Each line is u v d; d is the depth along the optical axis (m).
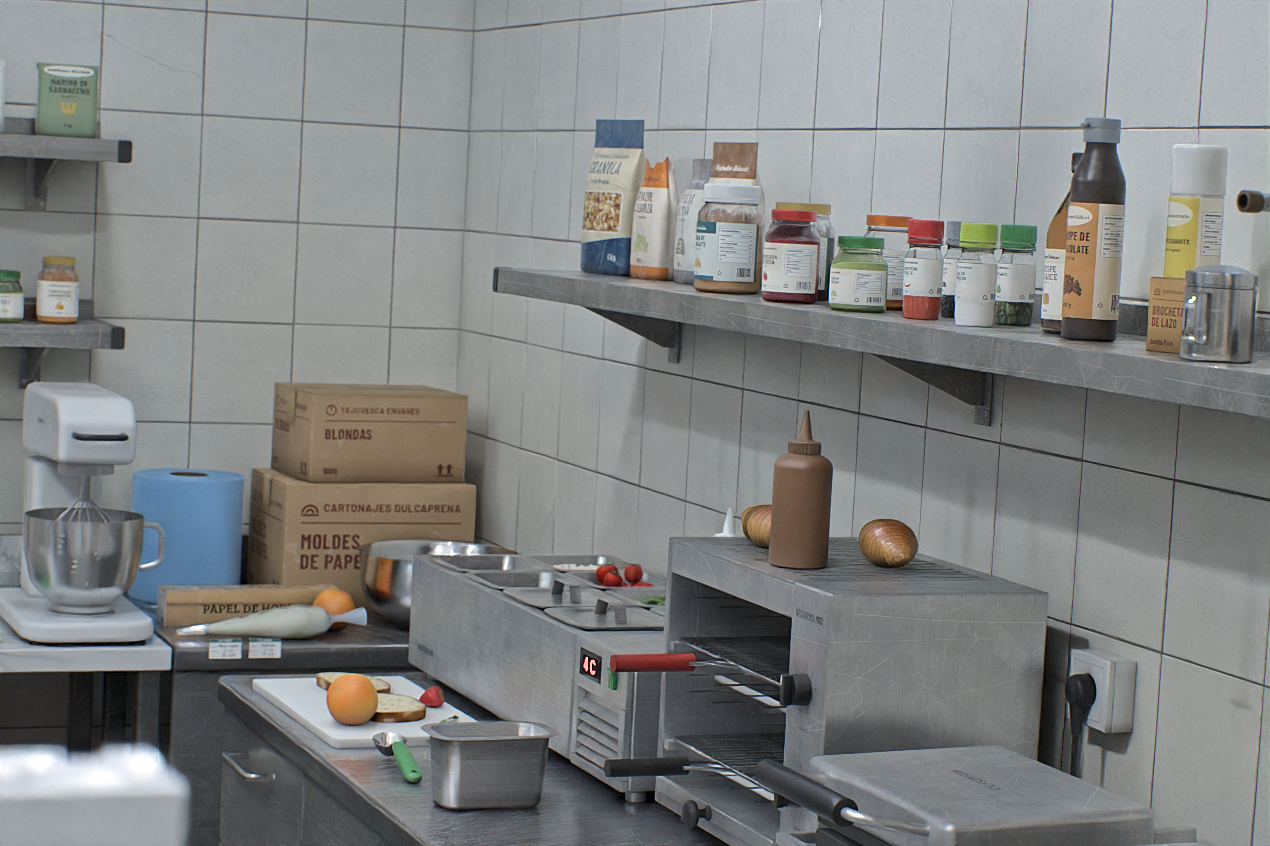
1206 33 3.034
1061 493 3.307
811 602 3.122
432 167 5.425
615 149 4.358
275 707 4.137
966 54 3.547
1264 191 2.926
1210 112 3.024
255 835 4.177
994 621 3.160
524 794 3.543
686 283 4.079
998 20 3.470
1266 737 2.905
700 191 4.061
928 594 3.124
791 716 3.166
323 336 5.375
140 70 5.188
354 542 5.088
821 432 3.928
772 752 3.447
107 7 5.153
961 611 3.142
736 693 3.563
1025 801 2.791
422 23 5.388
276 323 5.338
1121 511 3.180
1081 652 3.186
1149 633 3.120
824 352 3.923
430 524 5.141
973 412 3.513
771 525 3.289
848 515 3.842
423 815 3.482
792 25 4.044
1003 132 3.453
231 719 4.332
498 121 5.278
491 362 5.291
